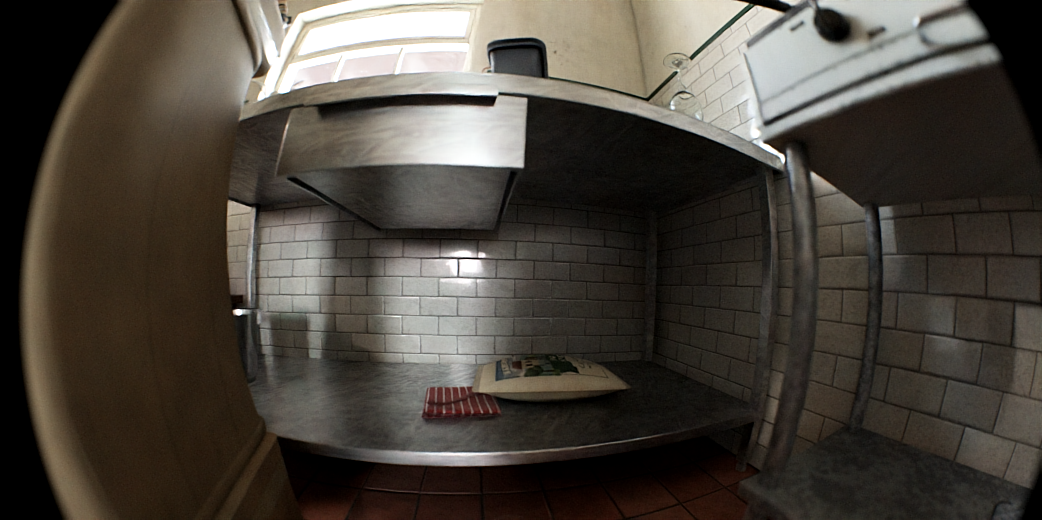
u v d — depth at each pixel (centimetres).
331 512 47.2
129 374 8.7
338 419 56.4
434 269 114.9
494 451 52.7
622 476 74.2
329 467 63.8
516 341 123.6
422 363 112.8
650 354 129.2
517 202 119.7
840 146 21.3
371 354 111.6
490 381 75.4
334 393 70.9
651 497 63.5
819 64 15.6
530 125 59.9
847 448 30.2
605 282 129.9
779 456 27.0
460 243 116.3
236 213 91.0
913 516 9.9
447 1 109.9
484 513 58.2
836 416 45.8
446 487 66.3
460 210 79.4
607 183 96.3
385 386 82.5
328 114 38.9
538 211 121.7
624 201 115.7
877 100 11.1
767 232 64.5
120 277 8.0
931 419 20.6
